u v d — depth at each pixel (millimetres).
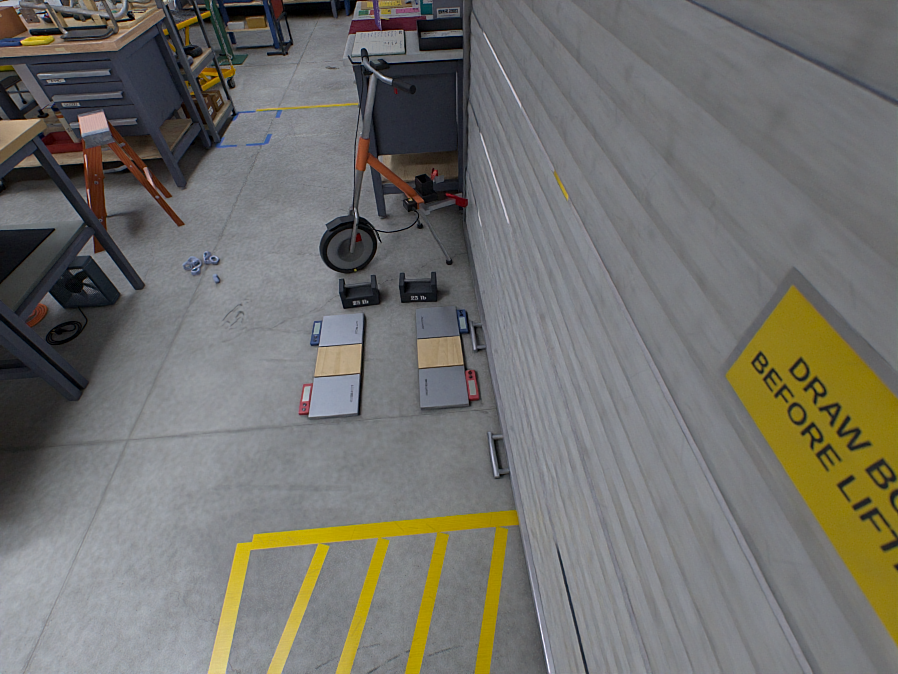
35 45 2369
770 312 370
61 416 1828
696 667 513
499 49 1388
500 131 1443
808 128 321
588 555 850
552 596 1157
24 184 3193
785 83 339
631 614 1297
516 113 1195
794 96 331
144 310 2249
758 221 375
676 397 529
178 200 2974
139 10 2771
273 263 2477
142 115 2695
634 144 583
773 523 389
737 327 415
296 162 3293
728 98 399
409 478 1601
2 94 3221
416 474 1610
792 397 353
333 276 2385
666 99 501
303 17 6293
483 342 2032
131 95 2609
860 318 293
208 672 1233
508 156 1340
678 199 492
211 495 1580
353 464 1644
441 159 2770
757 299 385
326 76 4565
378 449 1683
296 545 1454
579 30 732
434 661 1236
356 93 4212
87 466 1672
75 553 1460
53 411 1846
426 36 2231
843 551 319
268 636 1288
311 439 1720
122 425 1790
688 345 498
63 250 1923
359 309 2205
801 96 326
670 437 532
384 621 1304
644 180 560
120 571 1419
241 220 2784
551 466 1098
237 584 1381
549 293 1016
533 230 1109
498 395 1786
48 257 1875
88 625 1320
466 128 2288
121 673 1239
